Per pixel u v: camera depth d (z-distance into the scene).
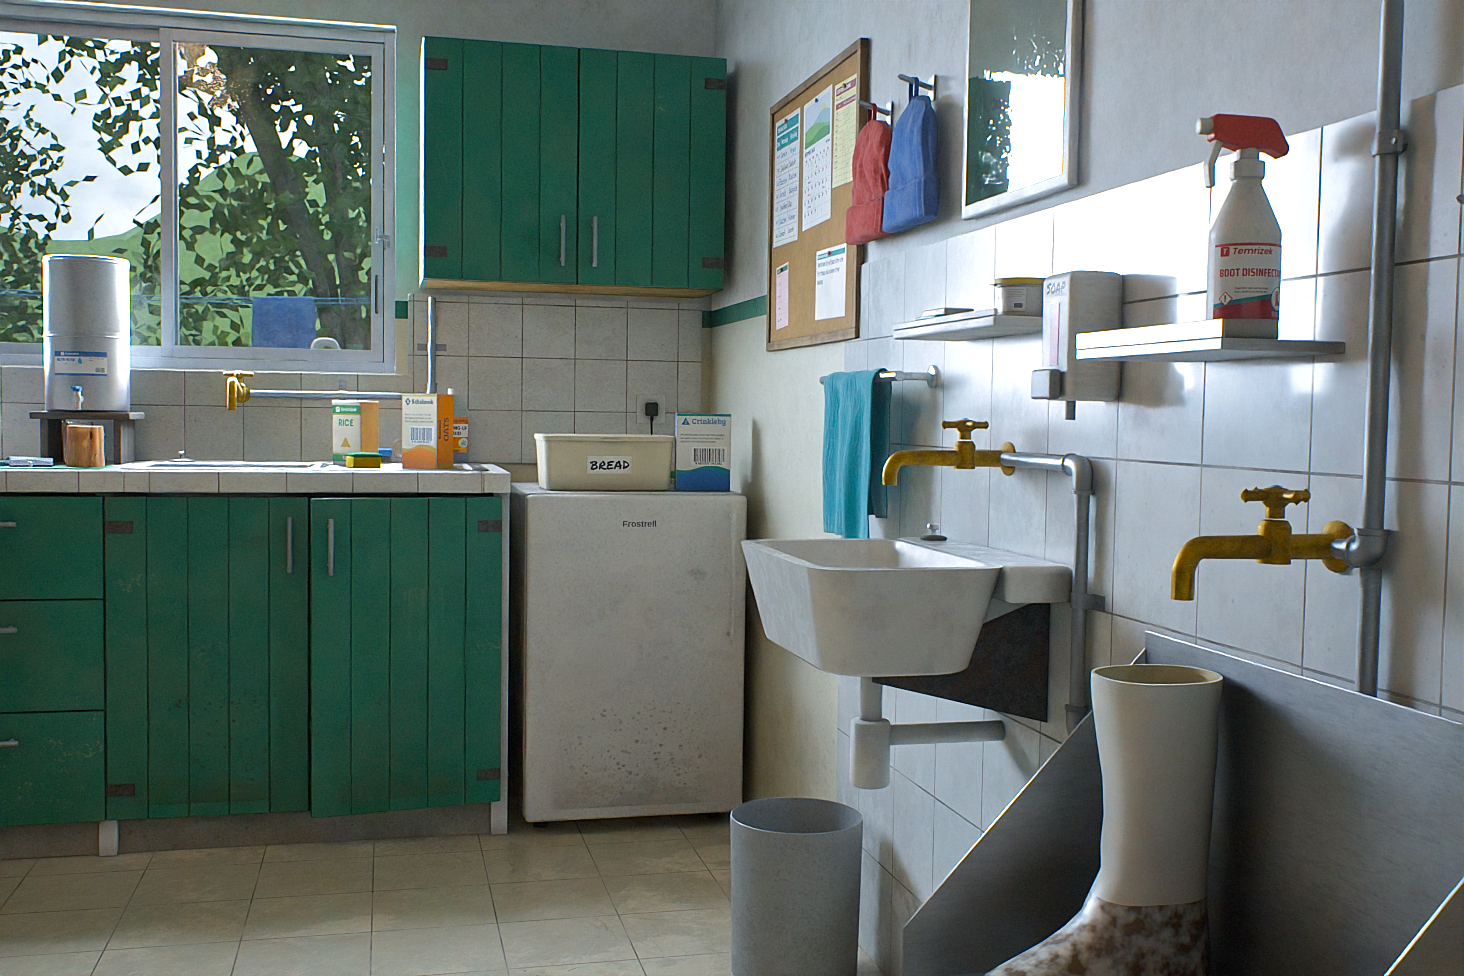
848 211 2.784
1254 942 1.506
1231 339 1.384
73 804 3.310
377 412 3.758
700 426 3.687
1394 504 1.346
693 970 2.722
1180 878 1.515
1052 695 2.034
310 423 3.955
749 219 3.778
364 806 3.416
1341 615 1.420
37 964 2.703
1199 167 1.669
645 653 3.582
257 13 3.873
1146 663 1.721
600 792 3.575
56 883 3.160
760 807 2.811
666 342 4.179
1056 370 1.831
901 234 2.663
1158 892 1.512
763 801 2.814
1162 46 1.769
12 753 3.273
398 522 3.411
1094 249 1.916
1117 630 1.854
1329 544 1.408
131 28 3.902
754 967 2.631
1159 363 1.755
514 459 4.093
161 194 3.914
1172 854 1.508
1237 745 1.537
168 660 3.342
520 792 3.665
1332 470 1.434
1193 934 1.526
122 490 3.289
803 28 3.292
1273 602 1.529
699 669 3.618
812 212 3.168
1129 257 1.826
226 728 3.381
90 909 3.001
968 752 2.327
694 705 3.620
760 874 2.611
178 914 2.979
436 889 3.158
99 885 3.151
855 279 2.862
